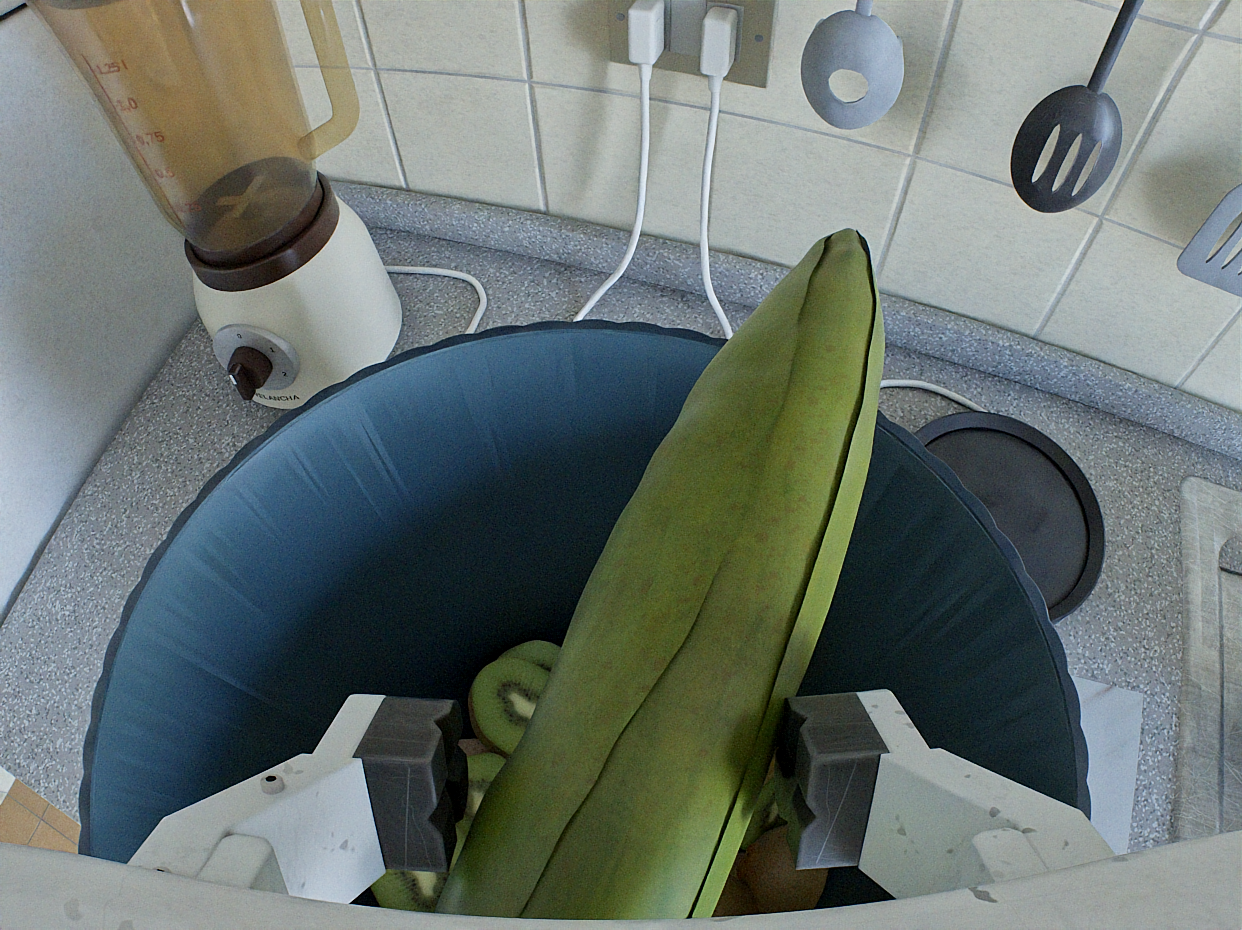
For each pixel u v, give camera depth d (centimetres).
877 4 39.7
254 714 23.4
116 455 57.3
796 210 56.4
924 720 23.5
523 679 37.0
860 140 48.9
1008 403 57.9
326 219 49.4
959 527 19.0
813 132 49.8
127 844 15.3
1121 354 54.8
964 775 7.2
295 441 20.7
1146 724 43.5
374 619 29.5
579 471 28.0
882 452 20.2
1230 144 36.7
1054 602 47.3
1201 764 41.4
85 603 50.1
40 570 51.6
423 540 28.5
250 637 22.6
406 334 62.8
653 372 22.8
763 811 34.4
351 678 29.8
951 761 7.5
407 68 55.7
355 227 53.3
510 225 64.5
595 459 27.3
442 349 21.3
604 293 64.6
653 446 26.1
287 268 48.2
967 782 7.0
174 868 5.5
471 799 34.0
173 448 57.5
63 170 45.9
